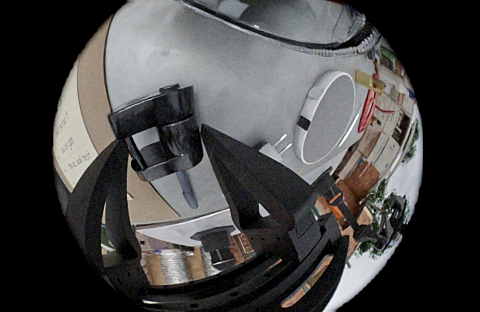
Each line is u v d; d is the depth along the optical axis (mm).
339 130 155
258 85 81
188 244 488
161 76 52
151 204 114
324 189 473
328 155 247
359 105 177
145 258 1346
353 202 2818
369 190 2264
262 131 112
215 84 70
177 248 1430
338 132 160
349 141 292
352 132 255
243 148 57
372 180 2183
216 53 56
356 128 260
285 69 77
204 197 147
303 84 92
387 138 765
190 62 54
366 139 1252
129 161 72
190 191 116
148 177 51
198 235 366
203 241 371
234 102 83
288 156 160
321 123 118
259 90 84
